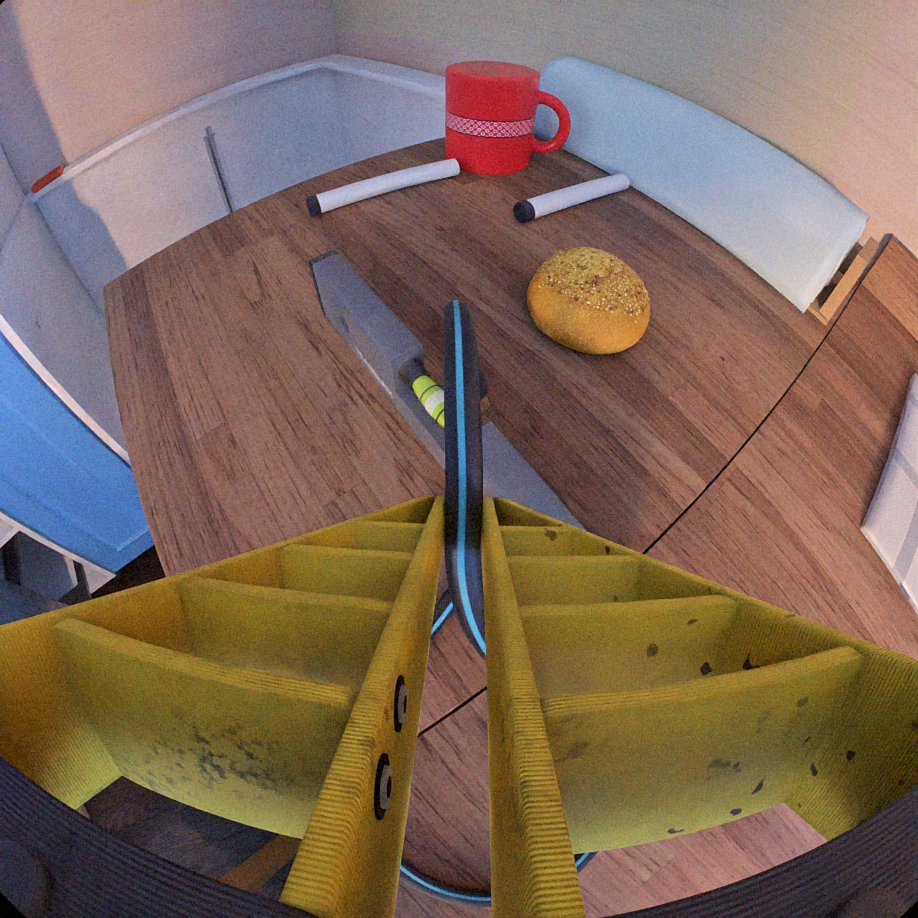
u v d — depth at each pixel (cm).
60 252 71.8
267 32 69.1
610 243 29.7
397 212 30.8
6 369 43.8
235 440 20.8
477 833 12.7
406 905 10.8
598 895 10.9
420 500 9.2
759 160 25.1
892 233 26.5
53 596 87.0
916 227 23.6
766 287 28.9
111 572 92.7
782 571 17.9
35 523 65.2
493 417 21.8
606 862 11.7
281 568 5.6
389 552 5.7
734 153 26.2
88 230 76.1
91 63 46.0
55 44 35.0
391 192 32.5
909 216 23.7
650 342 24.7
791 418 22.5
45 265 60.5
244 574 5.0
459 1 49.5
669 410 22.3
